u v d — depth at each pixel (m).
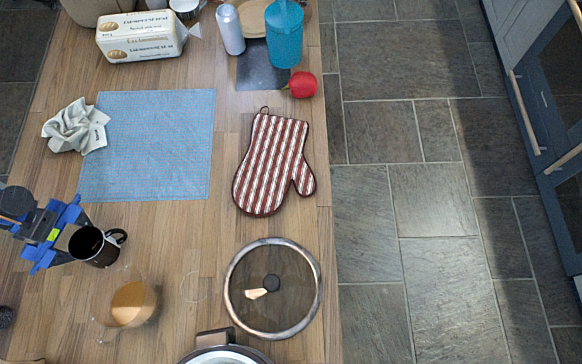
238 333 0.891
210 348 0.729
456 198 1.990
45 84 1.208
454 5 2.571
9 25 2.568
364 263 1.857
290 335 0.879
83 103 1.134
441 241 1.895
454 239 1.898
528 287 1.795
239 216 1.011
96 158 1.092
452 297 1.783
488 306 1.763
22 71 2.400
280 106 1.156
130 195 1.042
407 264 1.851
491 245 1.882
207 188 1.046
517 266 1.837
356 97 2.270
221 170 1.069
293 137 1.078
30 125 1.144
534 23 1.923
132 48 1.175
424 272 1.833
